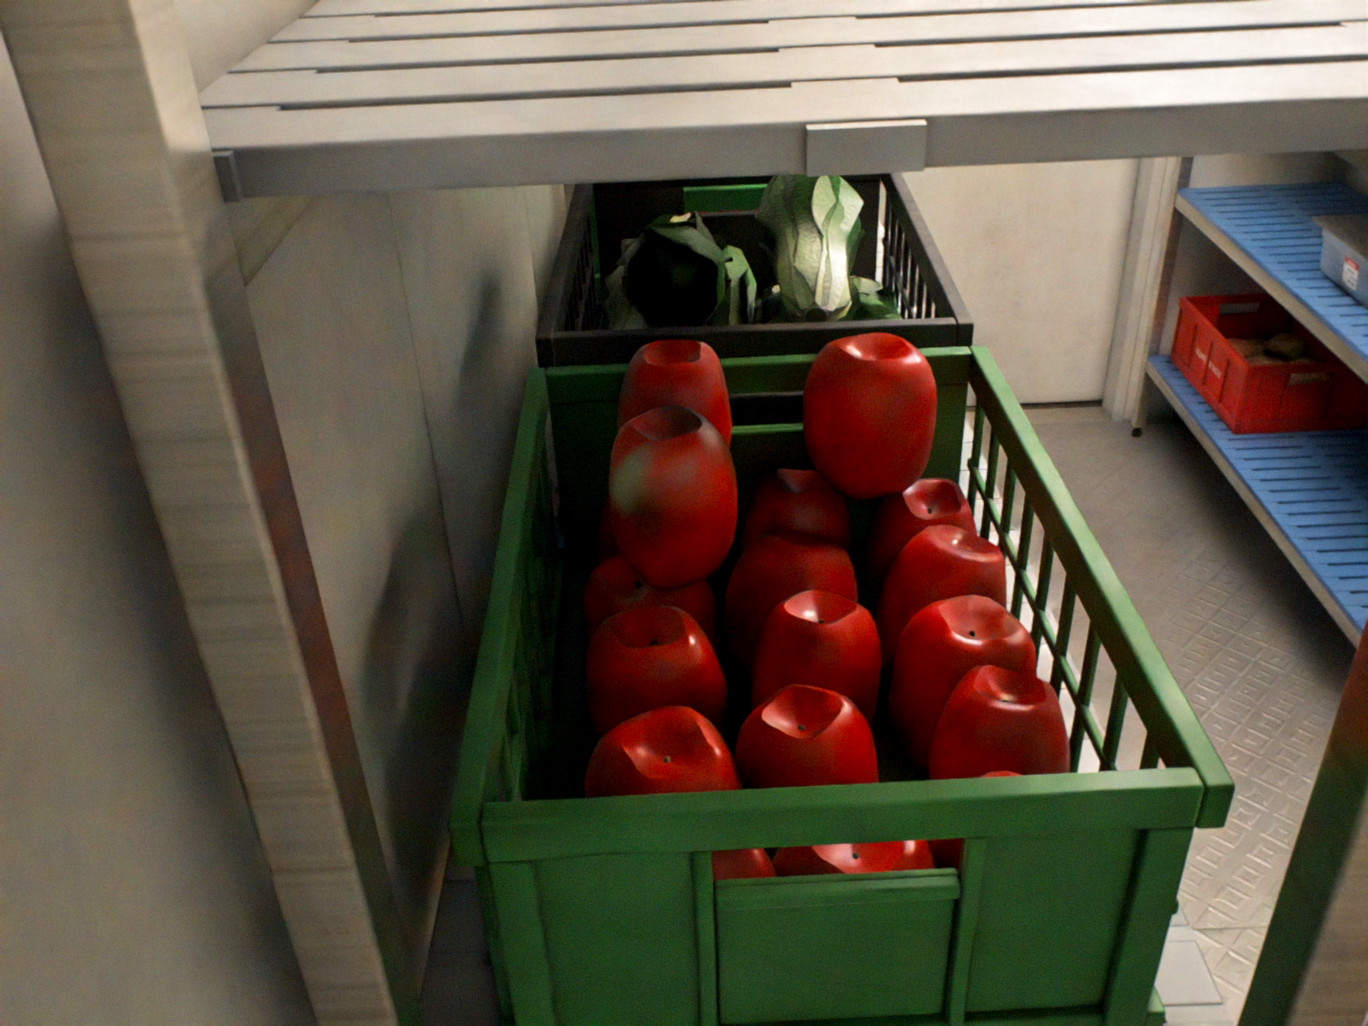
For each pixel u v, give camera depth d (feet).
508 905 1.604
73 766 1.032
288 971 1.531
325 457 1.771
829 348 2.416
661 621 2.232
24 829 0.955
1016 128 1.031
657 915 1.657
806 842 1.557
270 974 1.469
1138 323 10.426
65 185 0.936
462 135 1.035
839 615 2.221
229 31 1.461
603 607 2.313
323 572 1.740
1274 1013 1.536
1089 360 10.945
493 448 3.252
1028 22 1.324
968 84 1.108
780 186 3.462
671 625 2.213
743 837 1.549
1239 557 9.075
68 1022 1.008
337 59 1.311
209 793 1.311
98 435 1.099
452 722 2.583
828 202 3.372
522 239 3.998
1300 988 1.470
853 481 2.434
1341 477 8.480
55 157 0.925
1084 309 10.684
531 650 2.227
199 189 0.984
